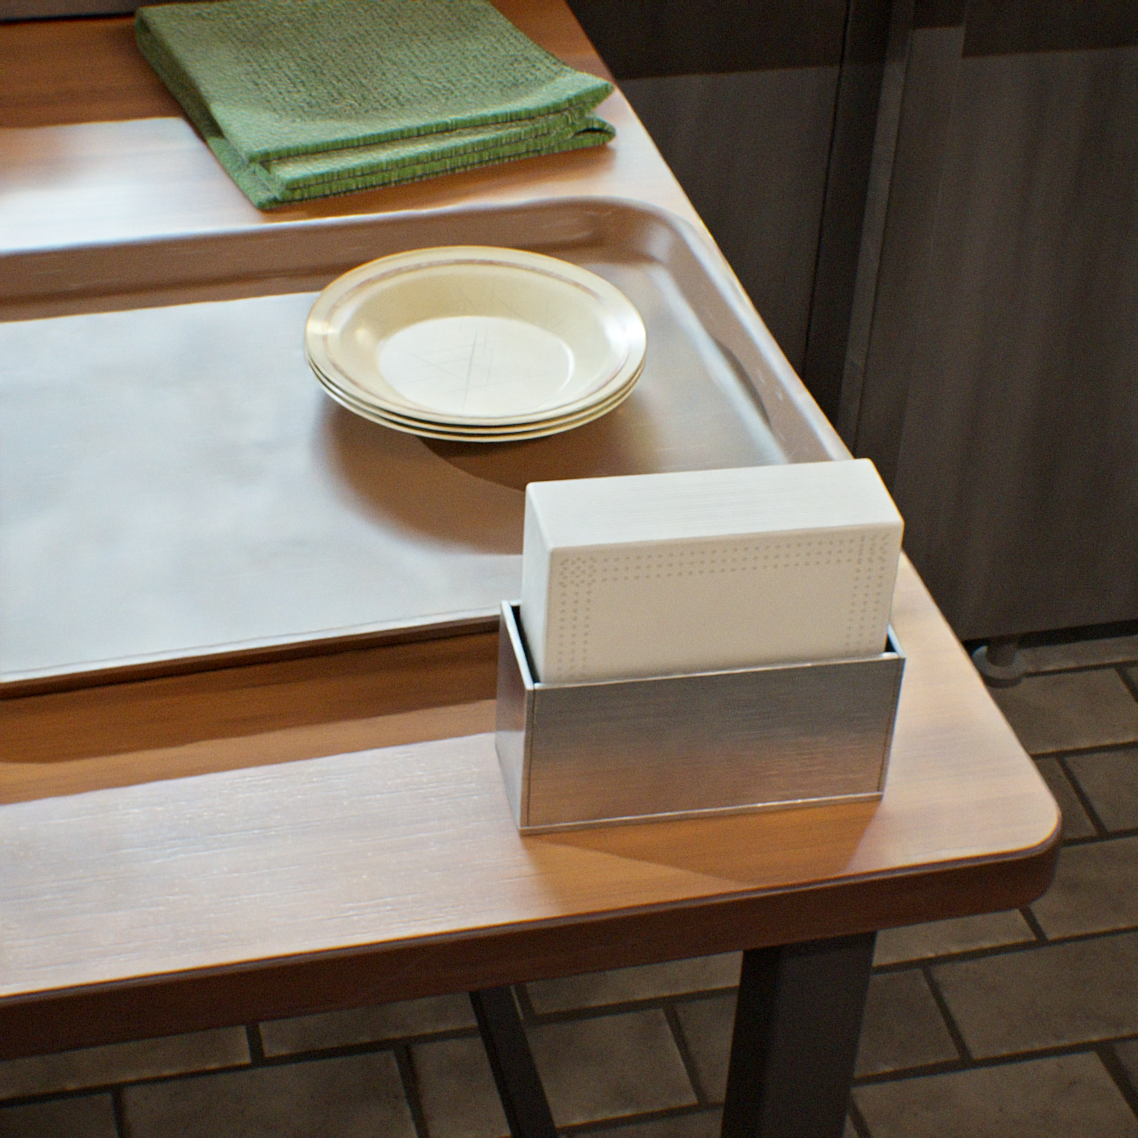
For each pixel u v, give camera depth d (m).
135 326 1.132
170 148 1.284
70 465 1.039
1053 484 2.014
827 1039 0.987
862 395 1.829
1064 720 2.170
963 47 1.756
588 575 0.817
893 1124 1.789
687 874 0.861
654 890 0.854
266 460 1.049
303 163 1.241
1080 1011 1.888
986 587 2.061
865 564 0.838
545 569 0.815
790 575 0.834
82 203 1.232
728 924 0.860
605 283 1.127
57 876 0.845
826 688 0.860
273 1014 0.831
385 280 1.127
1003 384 1.941
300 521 1.015
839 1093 1.008
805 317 1.857
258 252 1.172
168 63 1.334
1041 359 1.936
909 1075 1.831
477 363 1.097
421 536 1.010
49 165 1.263
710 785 0.876
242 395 1.090
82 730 0.907
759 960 0.980
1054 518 2.035
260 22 1.367
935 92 1.693
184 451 1.052
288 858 0.858
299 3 1.385
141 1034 0.821
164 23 1.352
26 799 0.876
